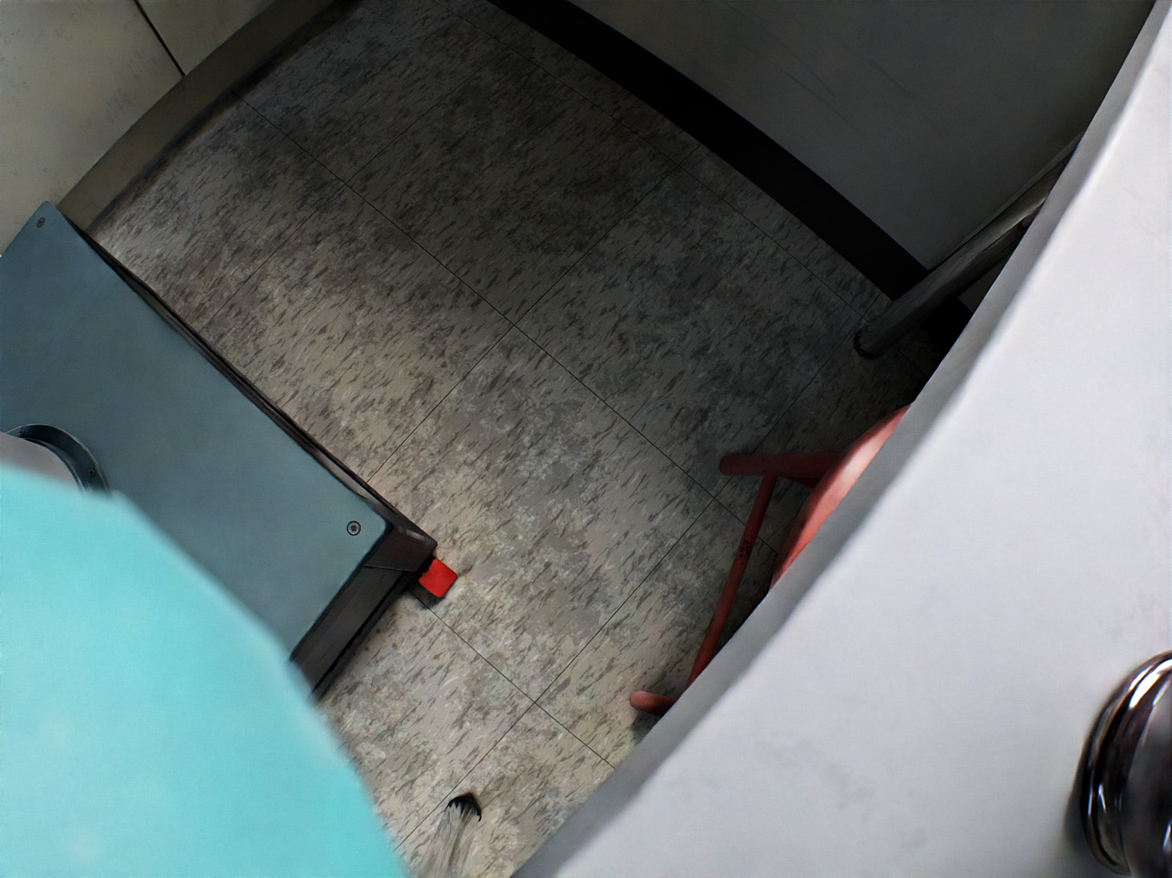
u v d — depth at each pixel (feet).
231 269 2.845
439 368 2.825
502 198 2.958
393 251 2.894
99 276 1.803
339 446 2.753
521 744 2.613
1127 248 0.383
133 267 2.824
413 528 2.230
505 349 2.851
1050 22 1.418
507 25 3.120
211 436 1.751
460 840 2.109
